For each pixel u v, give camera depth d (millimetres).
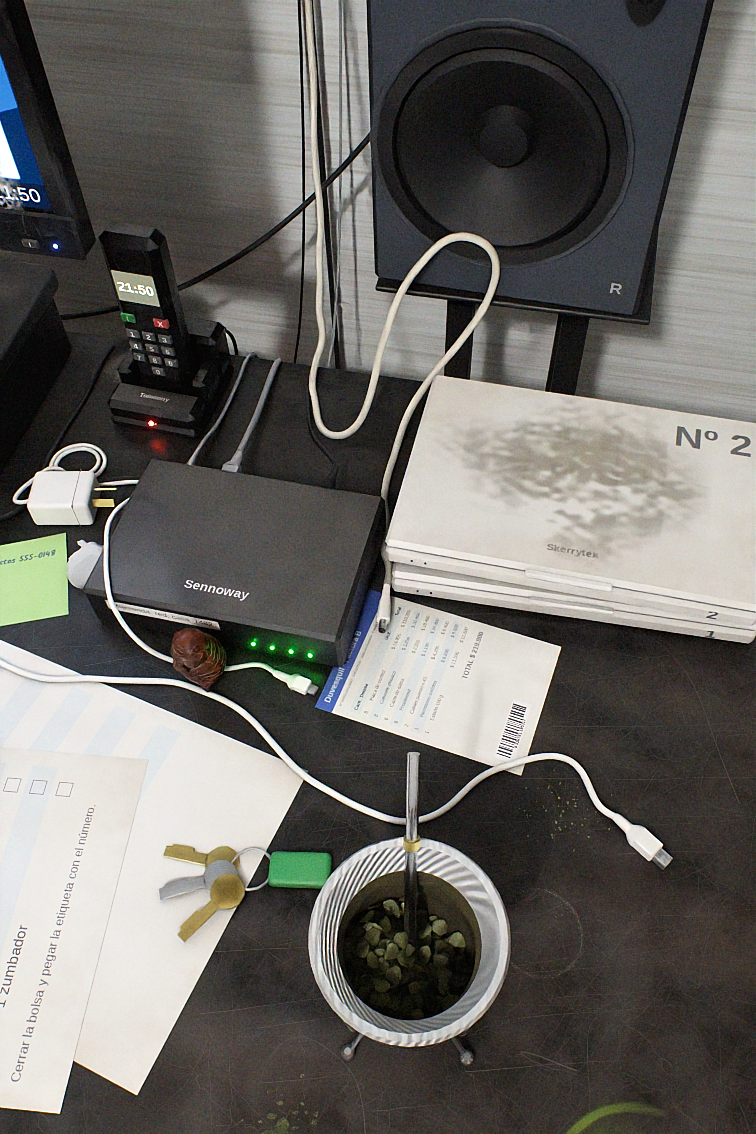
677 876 604
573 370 961
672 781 640
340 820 629
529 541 688
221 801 637
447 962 518
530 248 724
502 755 652
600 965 575
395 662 695
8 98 590
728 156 998
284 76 1031
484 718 668
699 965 574
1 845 623
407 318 1260
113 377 870
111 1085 543
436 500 712
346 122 1058
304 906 598
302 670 694
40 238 670
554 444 740
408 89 648
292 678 683
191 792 641
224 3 983
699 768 645
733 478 718
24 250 682
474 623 713
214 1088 541
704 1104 532
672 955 577
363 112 1045
